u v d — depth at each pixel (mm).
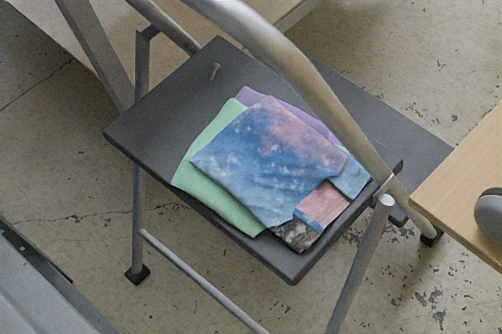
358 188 845
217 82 928
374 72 1538
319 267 1306
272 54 432
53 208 1363
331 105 518
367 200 847
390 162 869
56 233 1336
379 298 1277
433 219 671
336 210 828
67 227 1342
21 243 1149
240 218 810
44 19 1299
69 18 922
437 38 1589
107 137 889
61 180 1394
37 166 1410
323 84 488
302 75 454
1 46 1565
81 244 1325
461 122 1474
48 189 1384
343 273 1301
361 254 834
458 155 697
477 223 631
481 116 1482
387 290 1285
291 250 808
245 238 815
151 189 1386
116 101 1108
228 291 1281
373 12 1627
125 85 1078
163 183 865
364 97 1211
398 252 1323
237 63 945
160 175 858
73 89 1507
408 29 1602
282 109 863
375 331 1246
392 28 1603
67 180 1394
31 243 1186
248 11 421
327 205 826
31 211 1359
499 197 594
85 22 933
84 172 1404
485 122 717
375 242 817
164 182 857
